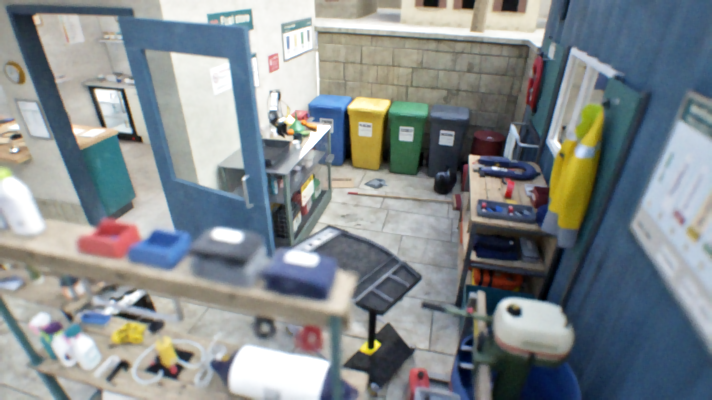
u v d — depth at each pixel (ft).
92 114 18.044
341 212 13.783
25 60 8.821
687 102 4.533
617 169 6.104
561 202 6.631
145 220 12.893
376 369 7.746
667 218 4.649
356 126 15.812
